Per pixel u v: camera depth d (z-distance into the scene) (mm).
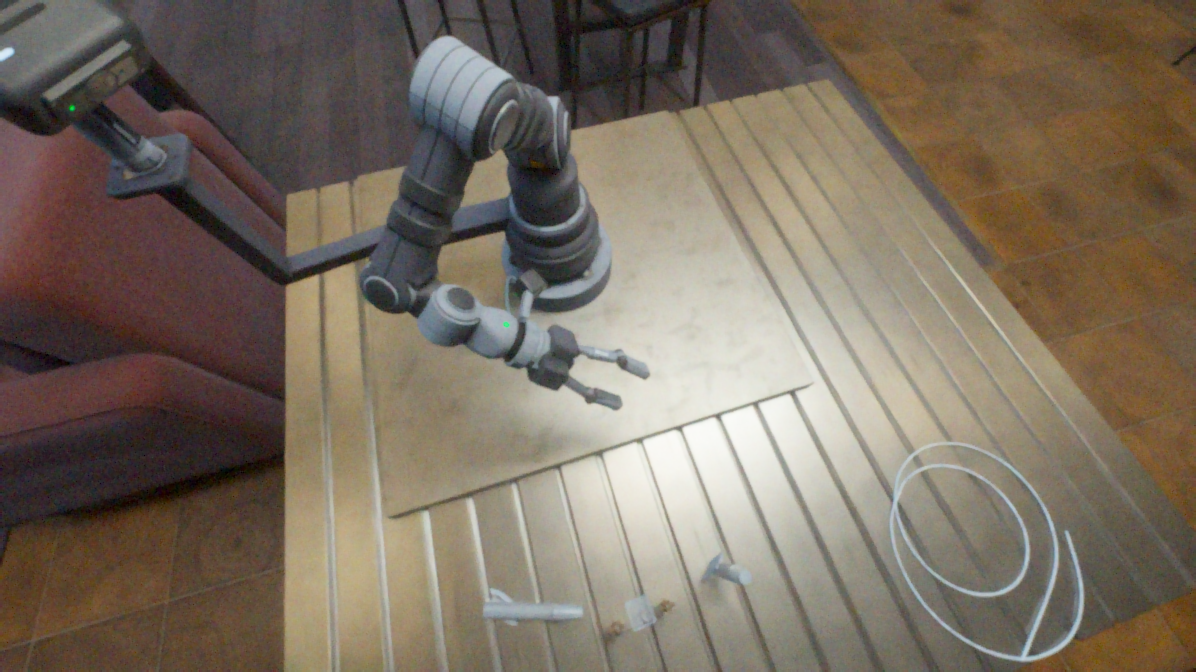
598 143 806
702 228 723
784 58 2109
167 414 812
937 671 484
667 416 586
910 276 704
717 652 488
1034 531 543
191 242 946
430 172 281
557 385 377
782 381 609
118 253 775
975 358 651
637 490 561
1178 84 2041
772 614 504
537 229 531
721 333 640
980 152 1844
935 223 751
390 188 757
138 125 888
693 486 564
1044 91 2015
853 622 502
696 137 838
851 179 794
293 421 597
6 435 734
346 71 2050
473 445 568
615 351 428
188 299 899
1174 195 1747
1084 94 2007
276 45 2132
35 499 949
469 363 618
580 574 521
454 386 603
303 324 661
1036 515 551
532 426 580
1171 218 1696
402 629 496
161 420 812
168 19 2218
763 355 625
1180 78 2060
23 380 763
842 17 2258
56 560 1170
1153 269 1593
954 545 536
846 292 691
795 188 784
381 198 747
